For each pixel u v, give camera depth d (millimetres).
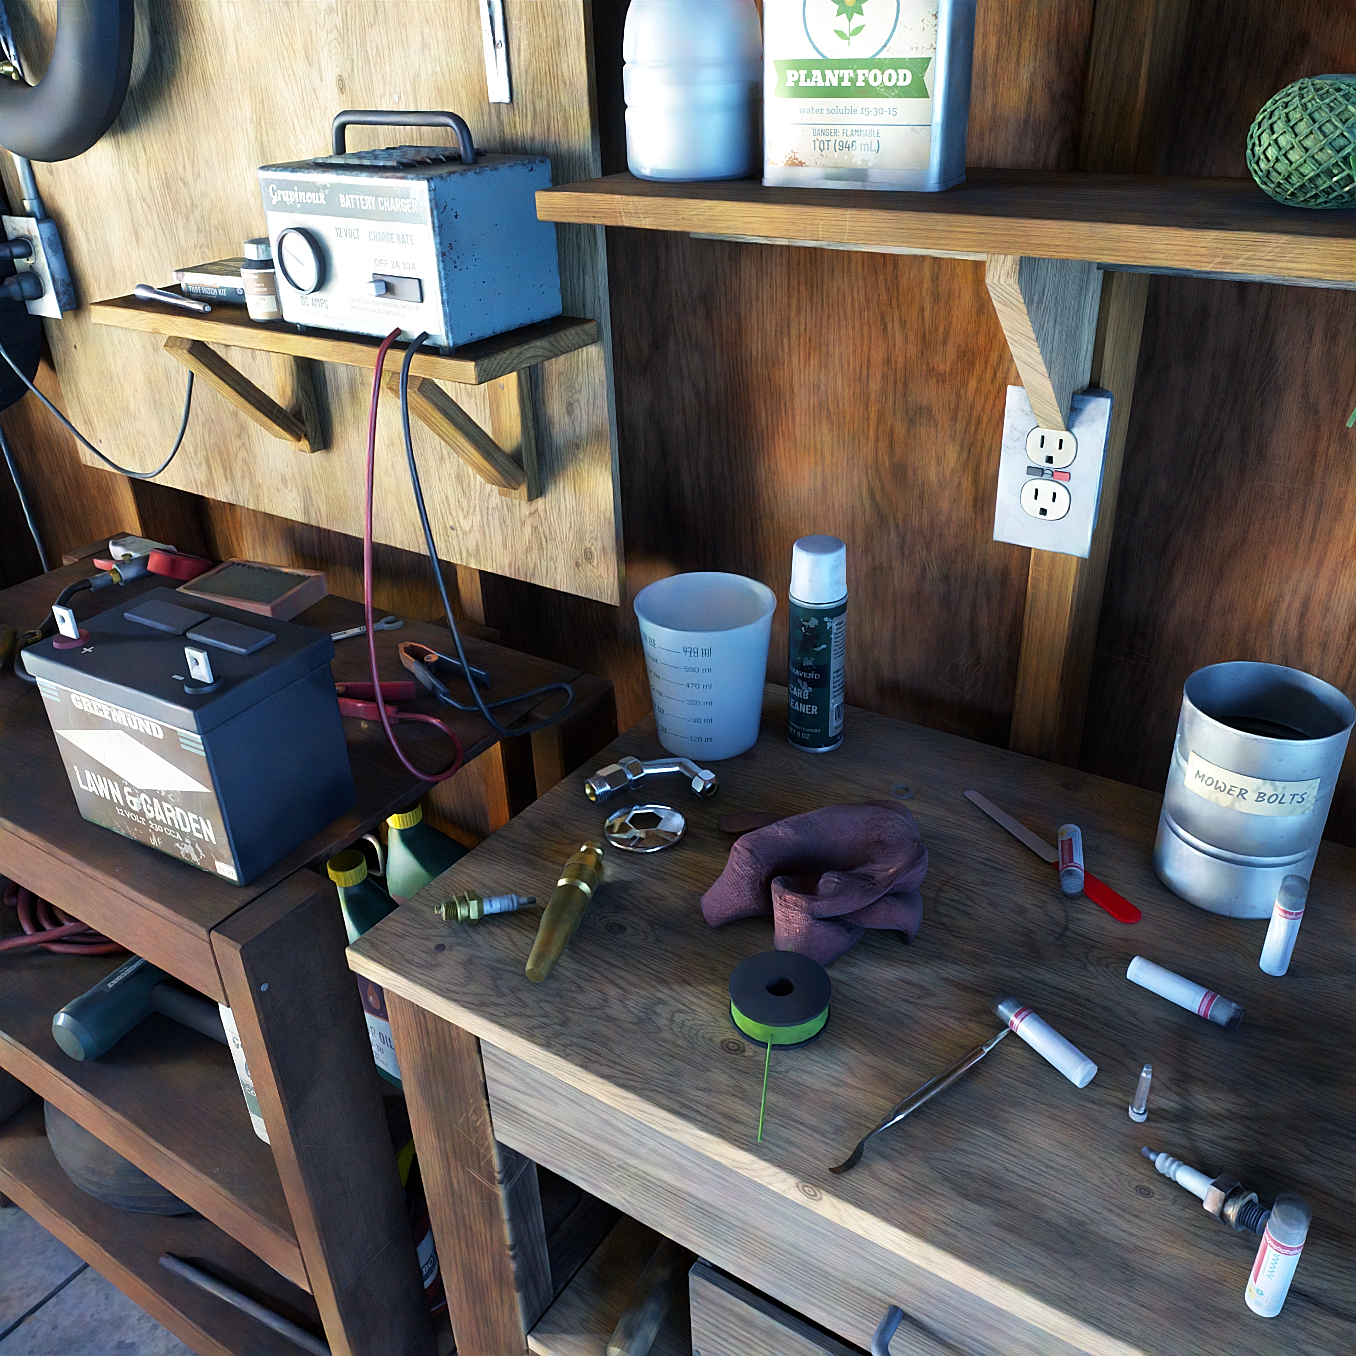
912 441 1021
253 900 881
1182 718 789
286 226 969
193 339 1134
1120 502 944
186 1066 1190
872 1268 647
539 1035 727
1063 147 859
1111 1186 621
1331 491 856
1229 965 759
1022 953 775
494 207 918
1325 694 790
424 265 898
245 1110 1139
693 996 751
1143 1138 646
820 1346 797
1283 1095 668
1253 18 764
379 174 889
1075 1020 723
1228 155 804
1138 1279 575
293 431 1256
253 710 859
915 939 790
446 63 999
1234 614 931
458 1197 898
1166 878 826
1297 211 610
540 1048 718
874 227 661
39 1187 1461
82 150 1217
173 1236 1397
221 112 1170
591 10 918
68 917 1376
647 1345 905
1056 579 907
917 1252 601
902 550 1072
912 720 1143
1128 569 964
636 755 996
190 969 896
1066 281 732
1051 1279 577
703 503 1173
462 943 801
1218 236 570
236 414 1358
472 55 982
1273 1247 536
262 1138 1100
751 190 740
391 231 903
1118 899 813
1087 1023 720
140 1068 1189
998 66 860
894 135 706
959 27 683
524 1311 926
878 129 709
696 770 940
